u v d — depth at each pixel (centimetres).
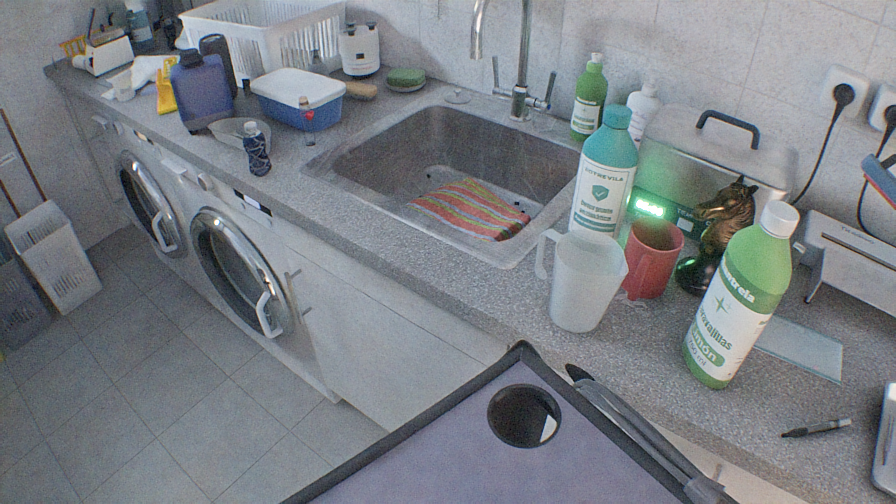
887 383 58.1
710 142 76.1
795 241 84.9
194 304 197.8
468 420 45.1
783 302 73.8
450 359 95.6
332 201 94.0
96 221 223.1
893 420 55.5
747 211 67.5
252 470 146.4
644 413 64.1
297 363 163.7
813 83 78.2
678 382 63.9
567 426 44.4
